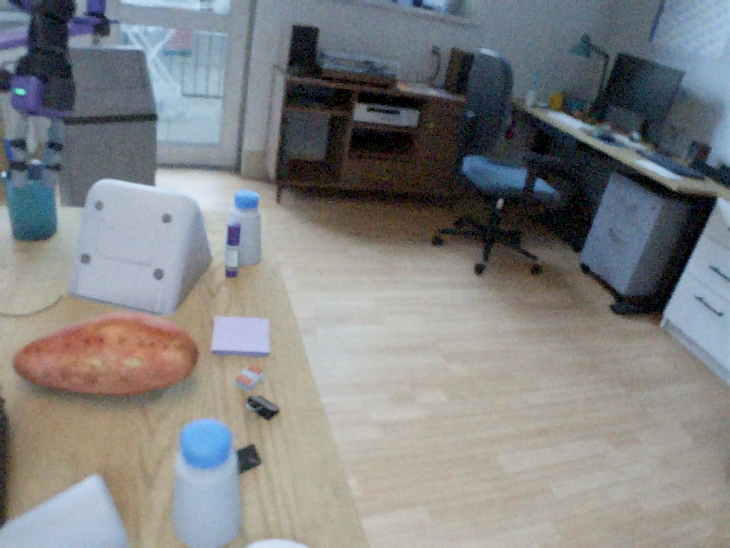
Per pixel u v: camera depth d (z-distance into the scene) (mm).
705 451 1727
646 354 2246
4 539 331
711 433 1822
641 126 3205
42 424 482
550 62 3409
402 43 3071
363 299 2231
